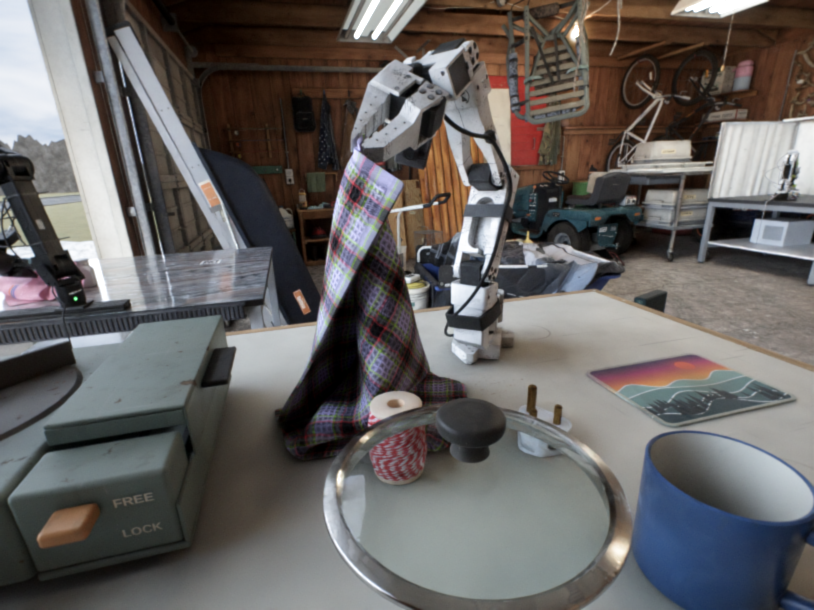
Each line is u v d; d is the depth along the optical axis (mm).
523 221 5706
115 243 2268
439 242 5036
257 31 4844
